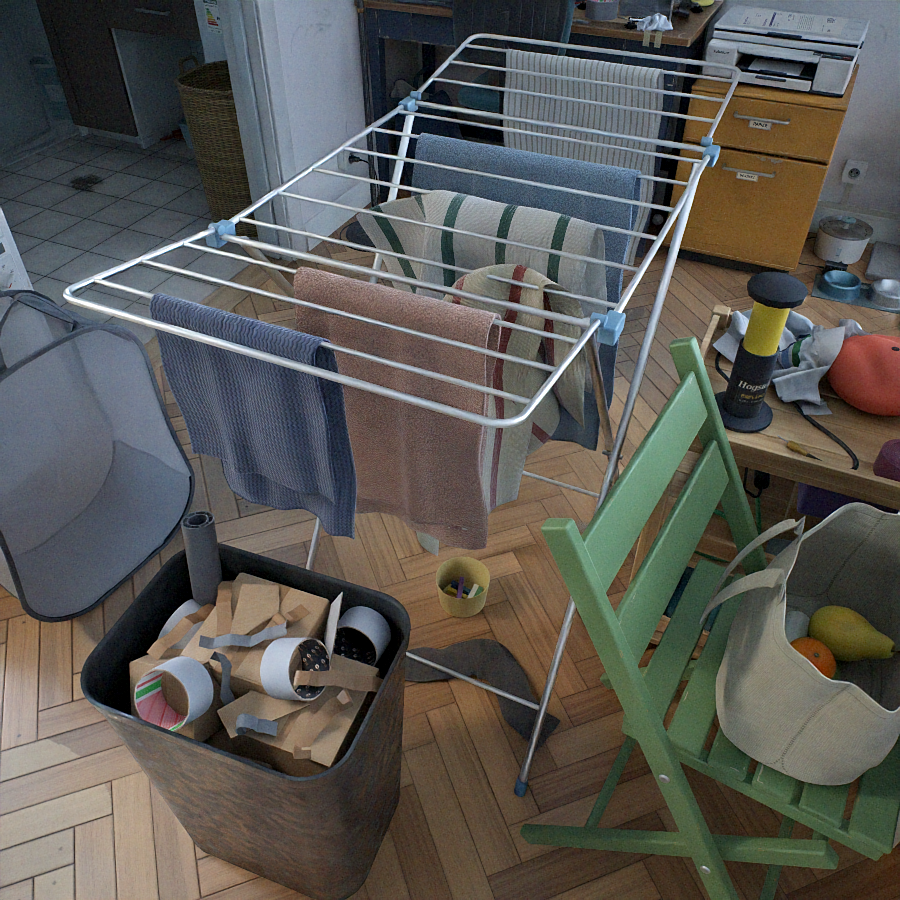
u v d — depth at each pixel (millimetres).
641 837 1156
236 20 2356
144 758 1098
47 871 1330
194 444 944
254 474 982
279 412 829
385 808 1292
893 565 1047
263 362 798
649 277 2788
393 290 873
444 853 1352
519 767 1464
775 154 2514
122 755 1482
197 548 1129
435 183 1297
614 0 2485
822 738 885
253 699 1060
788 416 1321
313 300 908
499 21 2480
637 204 1097
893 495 1168
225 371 836
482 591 1761
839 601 1131
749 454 1231
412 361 892
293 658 1085
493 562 1827
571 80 1395
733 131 2508
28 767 1464
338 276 896
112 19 3265
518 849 1356
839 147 2840
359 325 894
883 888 1310
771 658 856
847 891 1307
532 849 1356
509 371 1026
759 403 1281
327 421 812
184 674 1005
